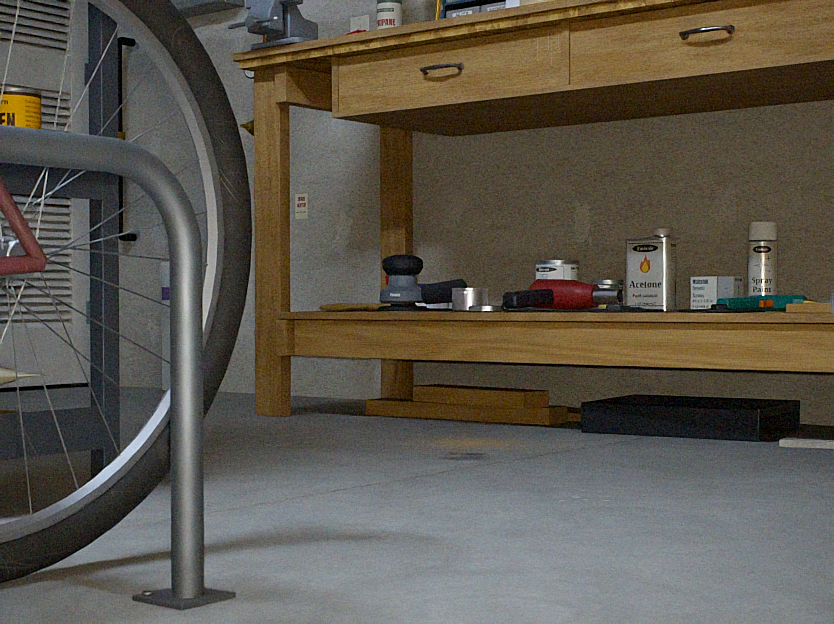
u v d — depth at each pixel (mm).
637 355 2706
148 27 1418
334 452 2542
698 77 2625
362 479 2158
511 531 1668
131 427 3063
